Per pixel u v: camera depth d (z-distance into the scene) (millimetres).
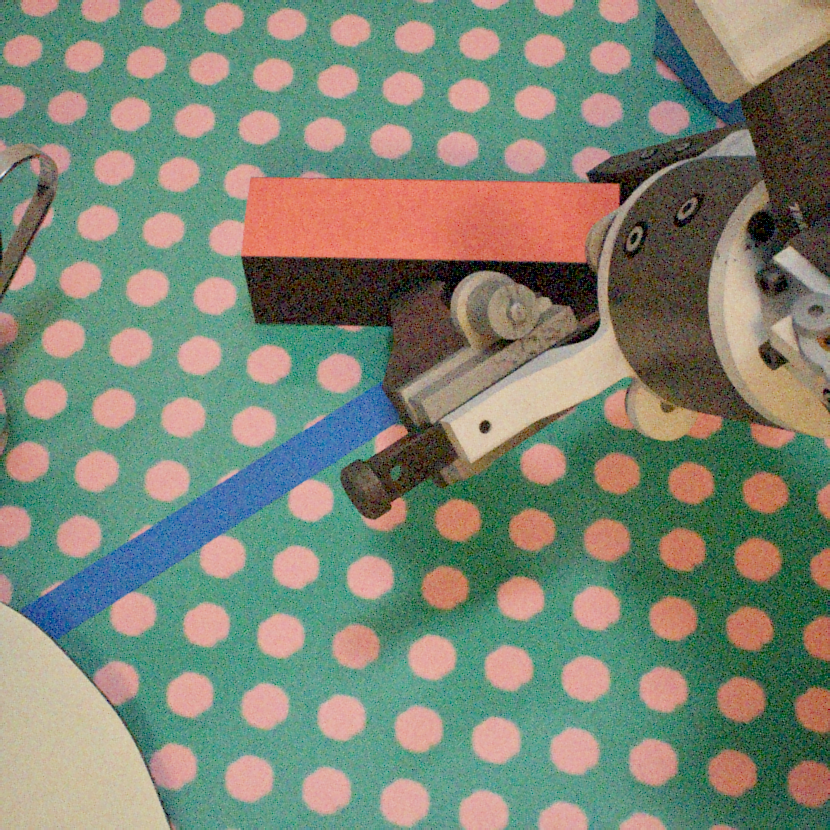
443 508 553
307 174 606
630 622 535
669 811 511
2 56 634
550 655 532
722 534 545
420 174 604
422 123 612
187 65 628
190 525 555
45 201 544
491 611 539
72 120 620
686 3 378
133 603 545
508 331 470
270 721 528
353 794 517
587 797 514
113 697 533
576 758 519
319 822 514
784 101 380
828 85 384
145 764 506
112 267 595
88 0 642
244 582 546
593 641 533
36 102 624
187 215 602
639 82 615
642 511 550
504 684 529
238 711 529
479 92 617
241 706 530
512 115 612
